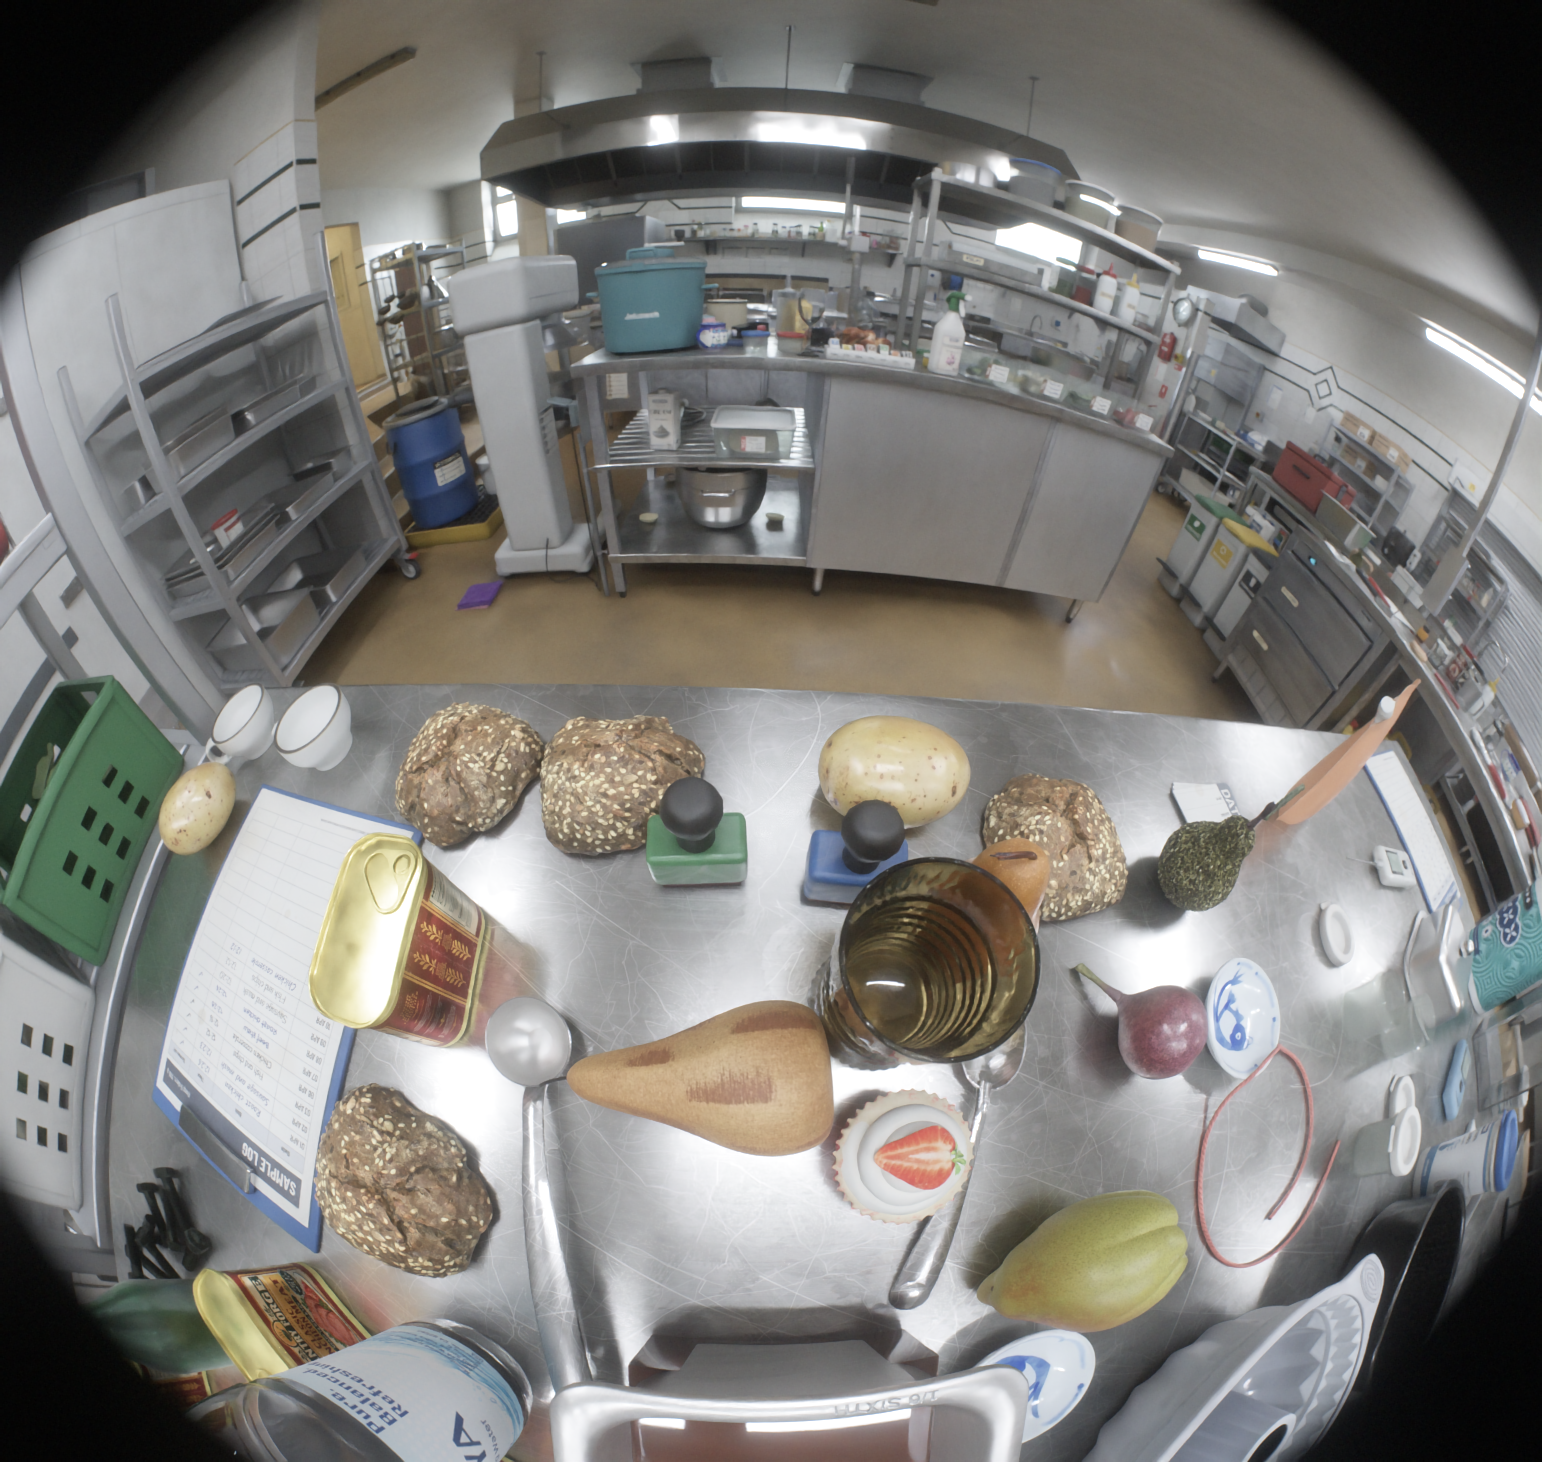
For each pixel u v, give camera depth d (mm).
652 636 1716
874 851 230
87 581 145
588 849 292
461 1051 220
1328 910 258
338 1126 153
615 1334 127
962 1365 111
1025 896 200
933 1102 189
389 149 1353
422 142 1502
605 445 1376
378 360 3569
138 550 690
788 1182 193
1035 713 401
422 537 2104
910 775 285
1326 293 1396
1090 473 1348
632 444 1543
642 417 1769
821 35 930
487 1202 162
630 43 933
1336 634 1015
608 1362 113
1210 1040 206
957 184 807
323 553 1572
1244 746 394
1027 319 4845
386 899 195
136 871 232
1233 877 241
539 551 1826
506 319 1086
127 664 731
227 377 861
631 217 2584
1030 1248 138
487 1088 209
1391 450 1437
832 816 332
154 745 273
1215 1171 159
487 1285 132
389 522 1732
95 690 210
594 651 1661
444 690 389
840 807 299
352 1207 119
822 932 283
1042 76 848
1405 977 198
